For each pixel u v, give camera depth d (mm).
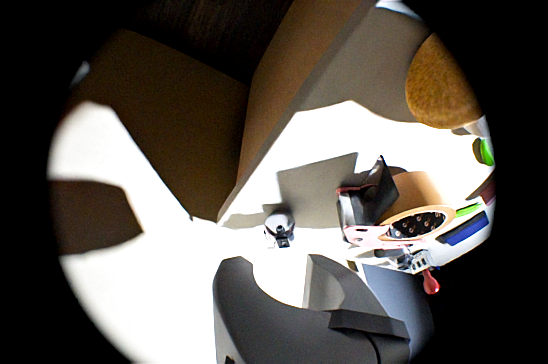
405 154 225
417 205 196
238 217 315
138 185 354
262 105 454
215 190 445
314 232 355
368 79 163
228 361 83
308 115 189
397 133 204
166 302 267
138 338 220
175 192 388
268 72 545
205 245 355
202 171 459
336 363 58
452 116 107
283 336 70
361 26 133
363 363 57
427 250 437
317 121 194
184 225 357
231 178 495
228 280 107
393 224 272
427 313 582
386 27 132
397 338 67
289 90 310
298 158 228
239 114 719
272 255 417
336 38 159
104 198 305
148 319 241
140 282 265
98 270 242
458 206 311
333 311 84
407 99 145
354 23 139
